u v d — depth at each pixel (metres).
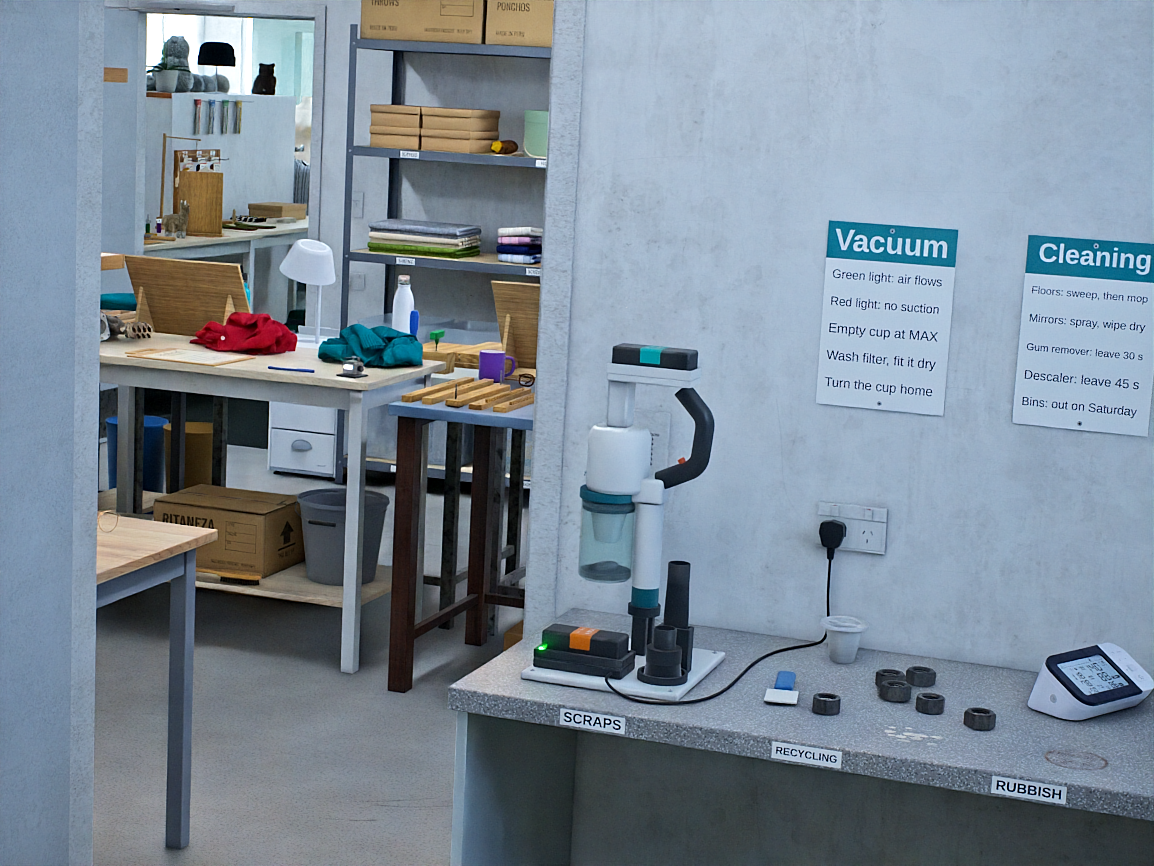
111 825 4.945
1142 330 3.223
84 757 4.137
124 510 7.035
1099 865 3.365
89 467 4.044
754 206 3.406
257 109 12.610
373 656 6.497
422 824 5.060
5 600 3.737
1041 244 3.256
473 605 6.621
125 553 4.473
